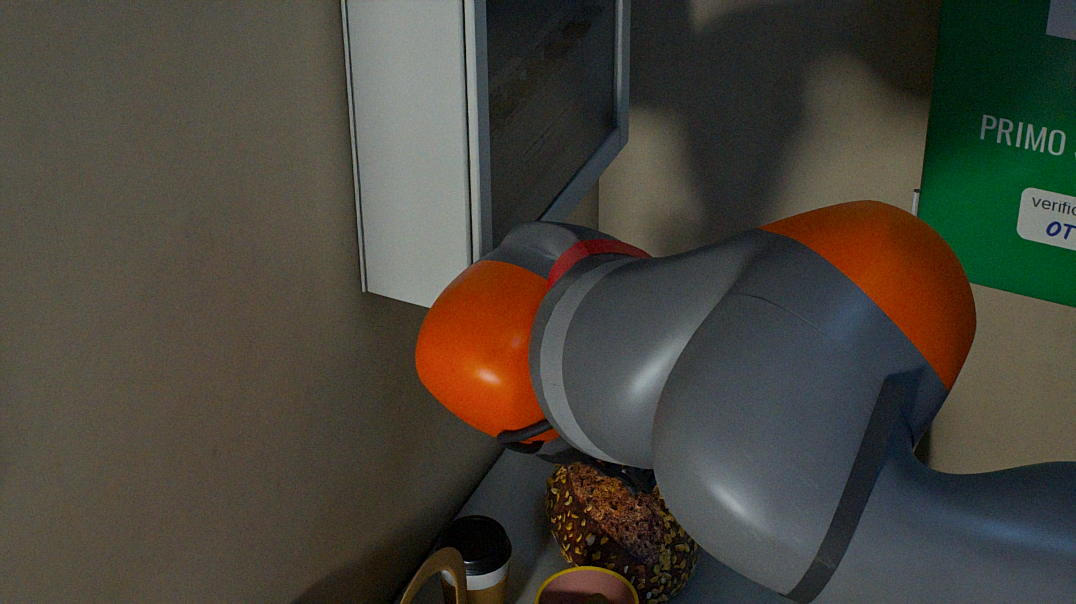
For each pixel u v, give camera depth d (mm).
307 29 1479
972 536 1086
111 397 1352
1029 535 1087
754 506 1087
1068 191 1755
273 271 1519
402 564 1887
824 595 1107
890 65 1920
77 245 1273
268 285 1517
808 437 1085
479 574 1767
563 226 1474
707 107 2030
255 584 1615
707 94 2022
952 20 1713
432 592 1884
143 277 1353
